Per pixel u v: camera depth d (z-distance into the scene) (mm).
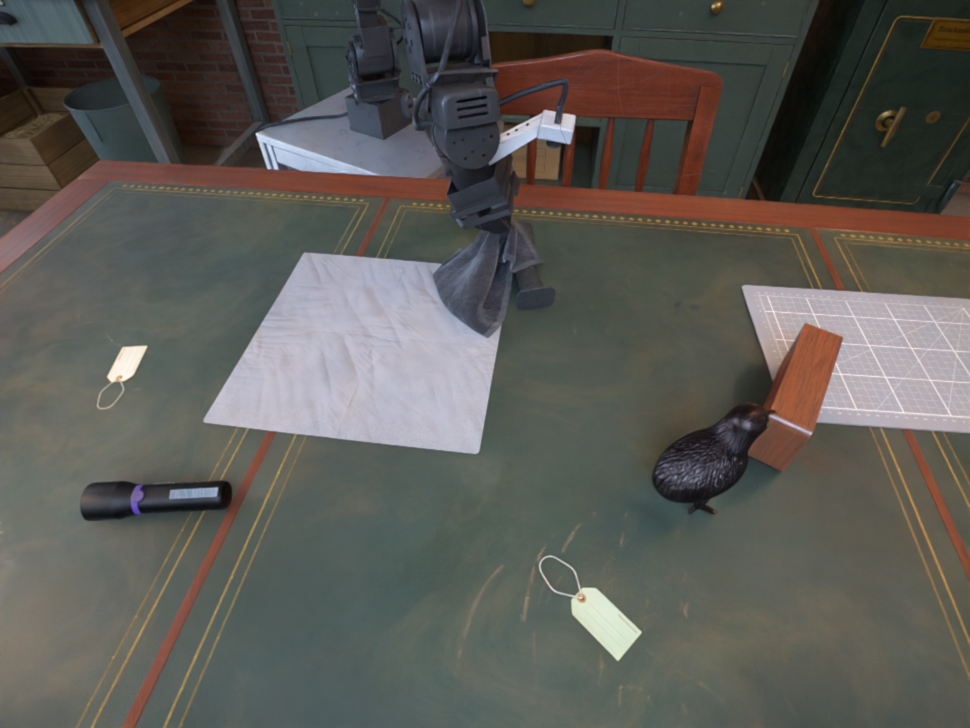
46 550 466
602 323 658
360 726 378
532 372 604
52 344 640
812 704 384
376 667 404
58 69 2459
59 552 465
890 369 600
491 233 672
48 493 504
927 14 1448
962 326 646
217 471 520
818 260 741
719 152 1868
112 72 2437
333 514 489
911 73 1560
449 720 380
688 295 692
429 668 403
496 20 1652
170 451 536
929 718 376
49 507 494
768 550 463
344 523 483
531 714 382
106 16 1530
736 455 430
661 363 612
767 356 615
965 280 711
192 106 2510
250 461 528
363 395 582
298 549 467
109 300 694
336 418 561
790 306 673
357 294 696
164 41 2303
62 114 2426
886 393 576
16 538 473
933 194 1812
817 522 480
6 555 463
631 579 447
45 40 1570
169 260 752
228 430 553
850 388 582
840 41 1573
